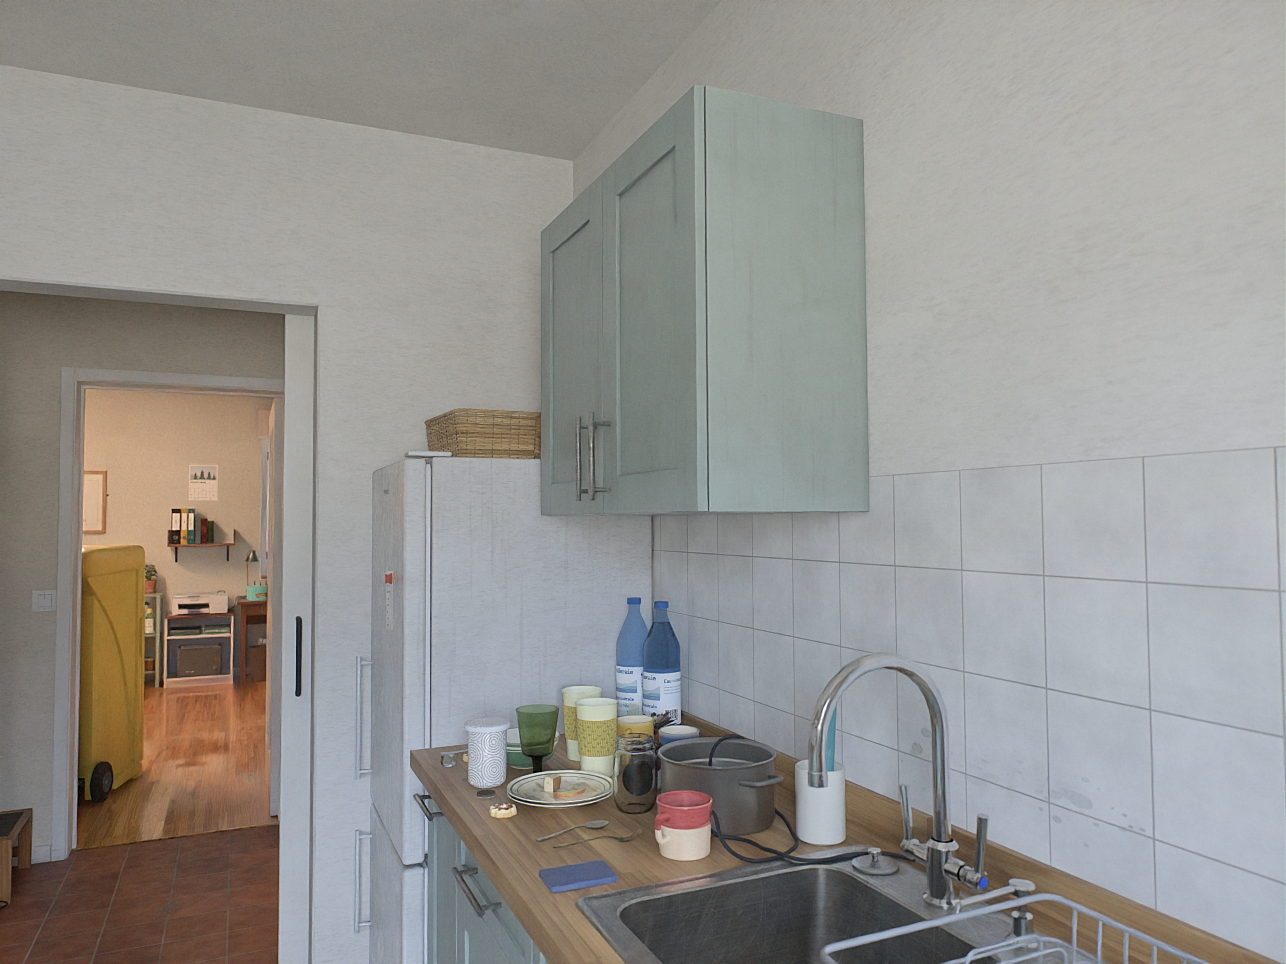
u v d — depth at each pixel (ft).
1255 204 3.147
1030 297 4.039
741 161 4.782
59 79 7.718
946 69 4.538
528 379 9.342
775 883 4.313
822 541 5.454
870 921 4.148
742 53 6.396
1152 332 3.497
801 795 4.742
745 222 4.777
